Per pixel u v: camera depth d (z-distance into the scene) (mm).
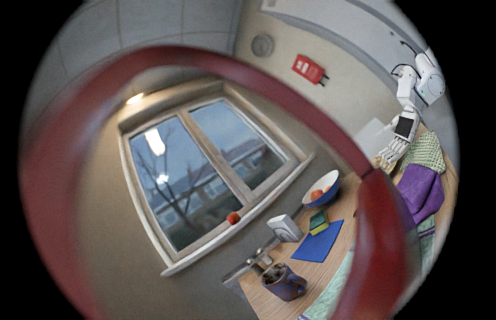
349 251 168
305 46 719
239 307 398
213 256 559
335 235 264
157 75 1024
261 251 413
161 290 371
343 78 650
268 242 610
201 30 870
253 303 208
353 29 191
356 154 103
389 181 58
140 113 982
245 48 1185
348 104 734
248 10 764
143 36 564
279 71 1085
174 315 283
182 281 442
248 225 683
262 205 658
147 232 543
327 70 720
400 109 342
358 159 104
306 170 955
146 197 752
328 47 579
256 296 237
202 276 484
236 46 1251
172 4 433
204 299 402
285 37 783
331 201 470
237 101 1396
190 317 302
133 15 306
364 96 580
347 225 256
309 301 121
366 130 574
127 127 964
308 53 746
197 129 1069
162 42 749
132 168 800
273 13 408
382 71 215
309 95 995
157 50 72
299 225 539
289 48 840
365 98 581
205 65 112
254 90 118
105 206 517
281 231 486
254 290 274
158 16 475
